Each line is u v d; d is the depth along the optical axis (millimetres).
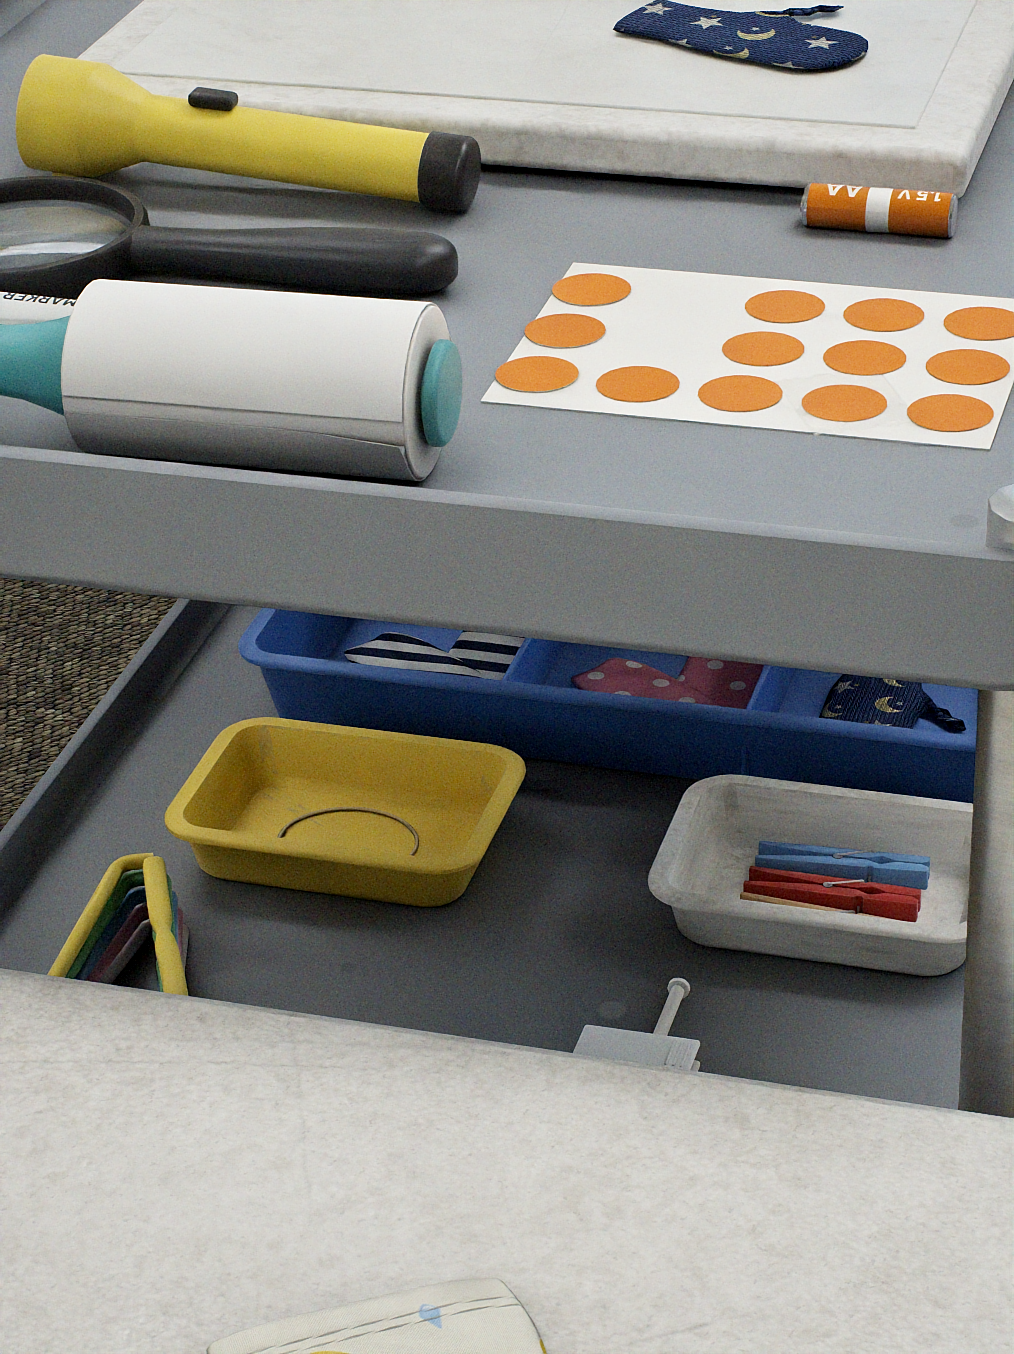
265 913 1327
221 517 858
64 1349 752
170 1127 823
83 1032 860
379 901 1332
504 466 900
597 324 978
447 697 1410
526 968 1287
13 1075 844
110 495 864
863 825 1336
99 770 1426
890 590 812
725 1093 828
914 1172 798
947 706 1445
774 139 1057
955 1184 793
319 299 882
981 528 858
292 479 848
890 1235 777
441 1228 785
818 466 893
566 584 838
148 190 1090
